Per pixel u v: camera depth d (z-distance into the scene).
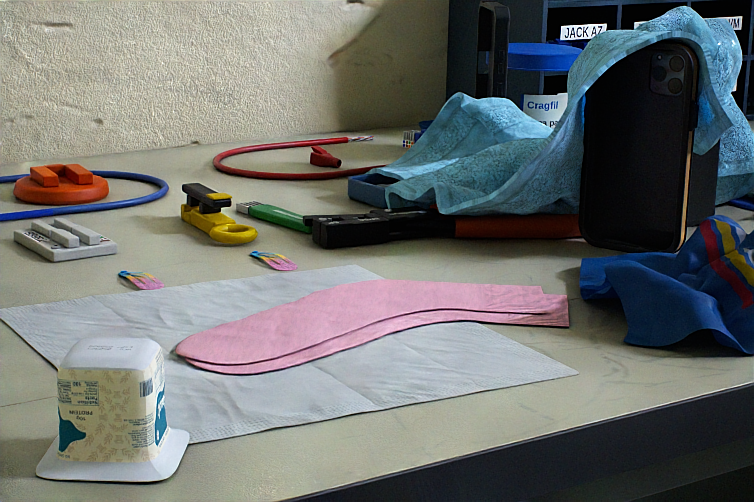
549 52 1.368
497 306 0.934
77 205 1.190
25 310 0.913
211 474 0.682
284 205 1.208
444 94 1.606
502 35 1.249
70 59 1.356
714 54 1.107
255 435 0.729
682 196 1.057
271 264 1.024
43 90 1.348
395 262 1.047
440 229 1.110
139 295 0.950
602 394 0.798
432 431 0.740
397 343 0.867
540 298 0.954
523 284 1.001
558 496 0.802
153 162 1.362
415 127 1.574
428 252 1.076
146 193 1.238
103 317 0.903
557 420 0.759
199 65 1.431
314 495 0.663
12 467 0.684
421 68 1.581
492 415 0.763
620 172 1.091
